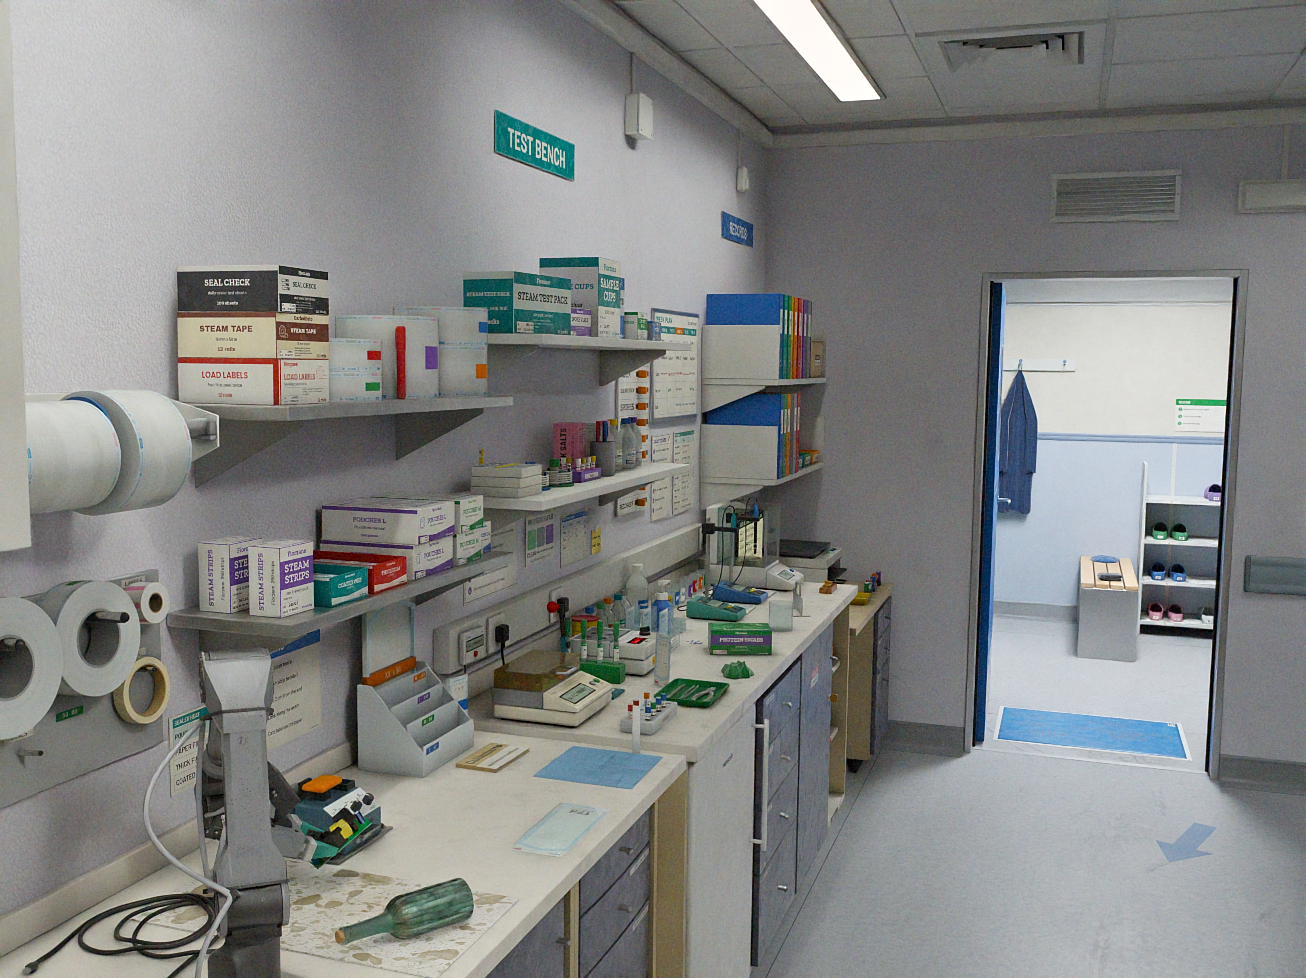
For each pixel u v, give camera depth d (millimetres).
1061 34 3884
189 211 1963
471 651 2831
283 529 2235
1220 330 7889
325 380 1977
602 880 2271
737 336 4635
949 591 5443
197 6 1959
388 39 2498
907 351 5406
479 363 2472
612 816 2192
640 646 3157
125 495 1603
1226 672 5104
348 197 2387
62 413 1517
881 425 5473
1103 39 3939
